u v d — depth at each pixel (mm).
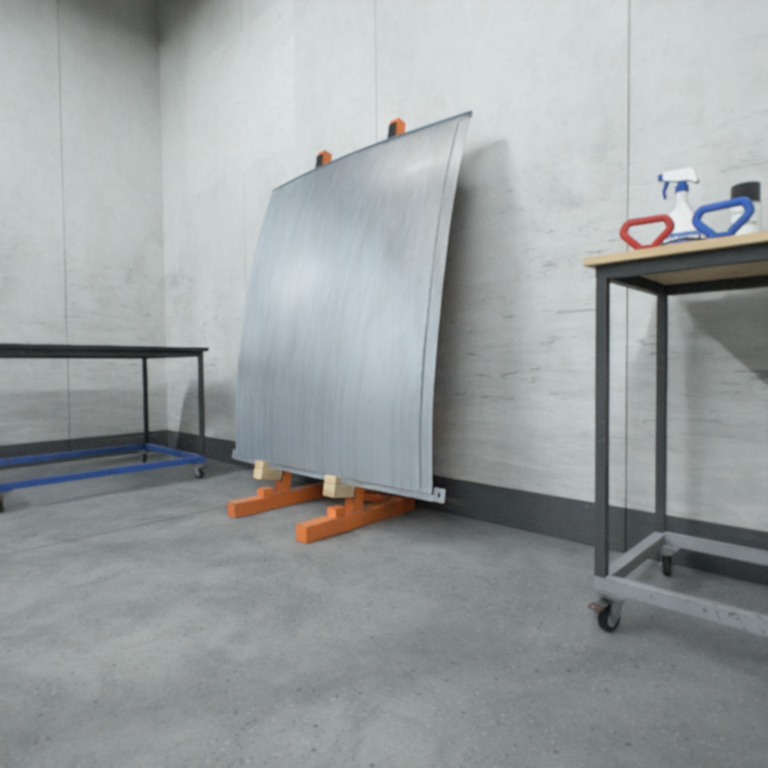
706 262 1050
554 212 1840
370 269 1993
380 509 2093
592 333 1762
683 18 1551
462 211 2101
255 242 3098
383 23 2359
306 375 2161
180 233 3732
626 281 1275
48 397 3401
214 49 3346
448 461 2185
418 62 2230
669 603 1115
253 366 2464
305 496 2401
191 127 3578
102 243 3619
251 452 2464
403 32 2281
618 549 1725
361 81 2464
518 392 1956
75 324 3507
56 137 3409
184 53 3615
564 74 1801
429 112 2198
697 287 1446
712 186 1514
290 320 2284
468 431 2113
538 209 1880
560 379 1843
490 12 1988
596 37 1724
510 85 1941
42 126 3352
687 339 1569
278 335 2335
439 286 1794
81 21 3503
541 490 1905
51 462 3419
